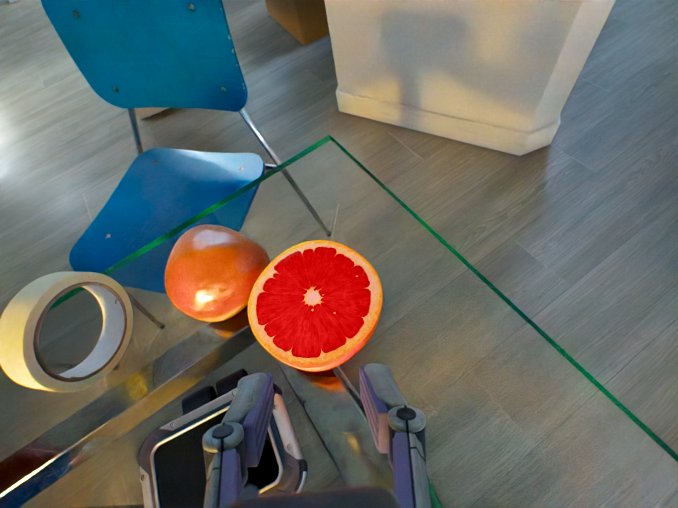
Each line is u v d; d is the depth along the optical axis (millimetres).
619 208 1124
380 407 110
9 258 1443
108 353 306
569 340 950
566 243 1093
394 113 1429
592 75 1446
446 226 1192
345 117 1557
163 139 1684
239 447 98
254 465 106
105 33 691
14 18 2783
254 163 836
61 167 1700
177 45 671
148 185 867
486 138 1304
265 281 285
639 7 1621
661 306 957
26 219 1549
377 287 266
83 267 767
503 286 1055
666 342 911
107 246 780
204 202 812
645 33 1524
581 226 1114
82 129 1837
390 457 104
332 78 1718
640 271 1013
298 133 1552
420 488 77
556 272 1051
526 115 1167
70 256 775
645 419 836
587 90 1408
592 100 1376
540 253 1089
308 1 1750
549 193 1194
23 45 2493
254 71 1858
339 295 267
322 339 252
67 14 675
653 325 936
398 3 1080
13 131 1934
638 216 1100
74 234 1454
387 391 118
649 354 904
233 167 848
